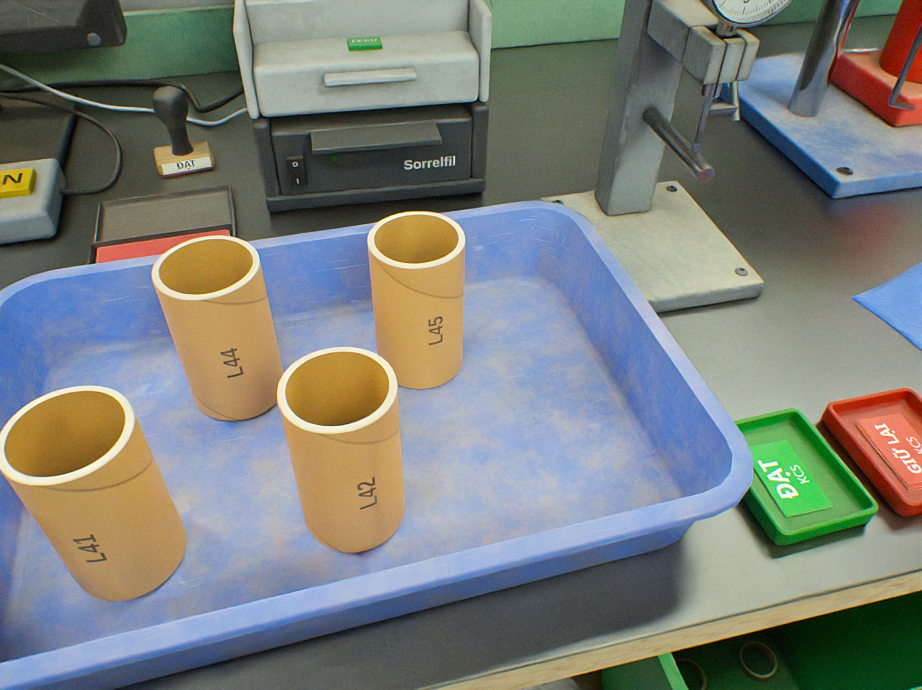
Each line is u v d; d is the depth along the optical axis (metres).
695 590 0.390
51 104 0.732
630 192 0.599
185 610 0.376
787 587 0.392
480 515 0.419
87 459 0.377
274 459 0.446
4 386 0.435
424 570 0.330
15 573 0.389
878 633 0.961
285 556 0.399
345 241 0.517
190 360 0.433
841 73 0.780
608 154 0.589
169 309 0.409
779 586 0.392
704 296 0.547
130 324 0.509
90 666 0.299
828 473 0.441
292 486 0.432
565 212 0.538
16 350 0.462
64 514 0.324
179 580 0.388
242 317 0.417
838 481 0.436
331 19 0.583
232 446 0.453
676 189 0.643
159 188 0.667
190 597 0.381
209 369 0.433
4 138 0.702
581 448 0.455
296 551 0.401
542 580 0.393
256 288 0.418
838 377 0.504
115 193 0.661
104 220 0.625
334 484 0.357
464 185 0.648
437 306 0.441
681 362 0.428
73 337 0.502
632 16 0.515
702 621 0.378
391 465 0.369
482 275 0.564
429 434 0.461
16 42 0.658
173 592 0.383
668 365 0.431
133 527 0.349
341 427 0.332
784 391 0.494
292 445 0.351
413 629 0.373
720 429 0.391
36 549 0.400
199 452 0.449
